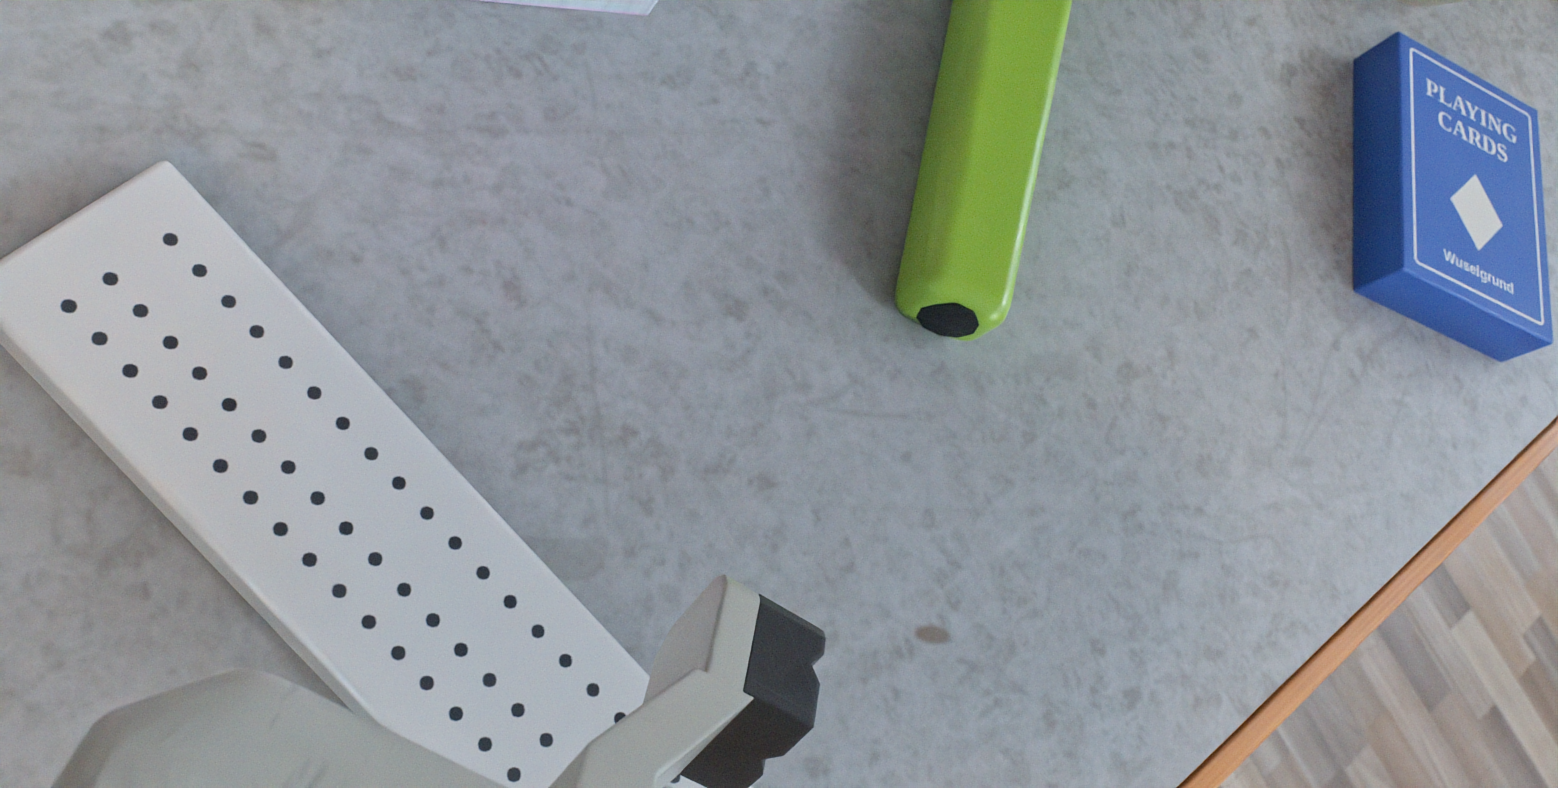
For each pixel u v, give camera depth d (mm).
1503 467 438
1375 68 456
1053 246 382
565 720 269
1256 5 455
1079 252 385
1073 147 397
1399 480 414
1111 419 372
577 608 277
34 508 251
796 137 354
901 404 343
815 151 355
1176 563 366
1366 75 459
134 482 257
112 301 256
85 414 249
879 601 323
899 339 349
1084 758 334
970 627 331
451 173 308
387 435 271
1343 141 453
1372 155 444
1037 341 369
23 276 250
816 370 335
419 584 265
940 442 344
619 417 308
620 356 313
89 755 102
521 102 322
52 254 254
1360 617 390
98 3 285
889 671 318
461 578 269
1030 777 326
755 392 325
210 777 104
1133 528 363
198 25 293
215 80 291
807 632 165
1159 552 365
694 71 346
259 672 115
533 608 273
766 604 164
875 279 351
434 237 302
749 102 351
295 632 253
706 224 334
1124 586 356
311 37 303
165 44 288
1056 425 362
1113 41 419
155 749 104
